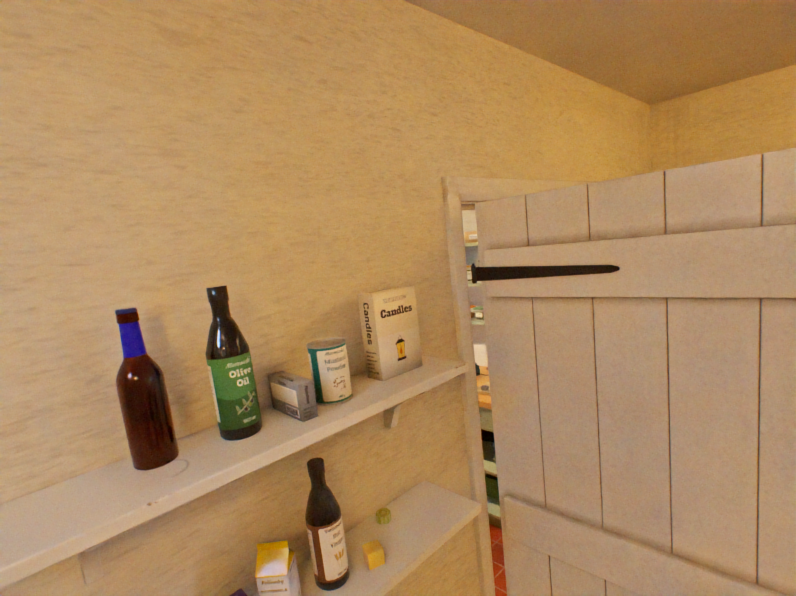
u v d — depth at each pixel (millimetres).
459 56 1186
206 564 751
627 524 1075
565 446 1152
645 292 931
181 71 700
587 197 999
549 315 1114
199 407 735
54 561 460
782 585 878
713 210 842
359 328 971
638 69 1713
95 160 624
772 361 823
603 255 976
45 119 584
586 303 1044
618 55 1541
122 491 559
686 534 985
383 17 992
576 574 1200
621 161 2035
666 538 1017
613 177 1973
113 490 564
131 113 653
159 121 680
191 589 735
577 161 1711
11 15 557
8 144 559
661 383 963
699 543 970
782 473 844
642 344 975
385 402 786
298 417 728
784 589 877
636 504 1051
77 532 479
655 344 957
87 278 622
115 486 574
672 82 1937
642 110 2214
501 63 1326
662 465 993
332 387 778
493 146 1310
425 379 869
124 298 654
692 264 864
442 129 1146
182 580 724
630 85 1910
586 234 1014
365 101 964
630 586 1077
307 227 871
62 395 606
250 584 809
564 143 1630
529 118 1450
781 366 816
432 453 1158
